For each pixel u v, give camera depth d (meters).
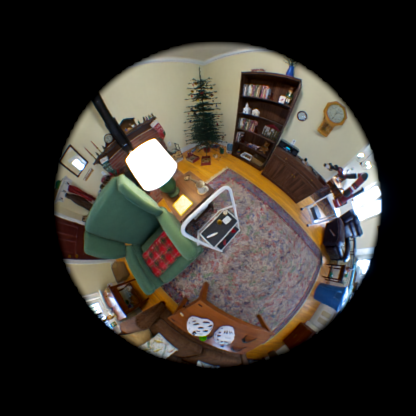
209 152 2.034
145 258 0.518
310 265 0.719
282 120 0.679
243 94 0.569
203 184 0.683
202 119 1.195
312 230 1.041
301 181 0.973
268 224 1.171
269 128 0.895
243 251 1.015
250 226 1.171
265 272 0.843
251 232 1.131
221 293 0.736
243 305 0.609
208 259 0.975
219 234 0.693
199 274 0.872
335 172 0.440
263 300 0.610
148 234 0.684
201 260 0.967
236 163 1.803
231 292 0.739
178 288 0.741
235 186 1.489
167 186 0.538
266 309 0.502
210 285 0.798
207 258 0.981
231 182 1.530
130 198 0.302
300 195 1.139
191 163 1.822
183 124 1.391
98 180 0.542
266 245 1.030
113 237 0.329
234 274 0.871
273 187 1.505
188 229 1.158
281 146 0.922
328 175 0.598
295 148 0.776
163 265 0.526
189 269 0.899
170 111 0.908
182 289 0.740
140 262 0.473
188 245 0.508
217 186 1.489
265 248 1.011
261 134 1.121
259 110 0.786
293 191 1.238
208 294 0.727
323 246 0.815
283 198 1.390
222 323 0.274
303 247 0.922
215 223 0.737
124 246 0.432
